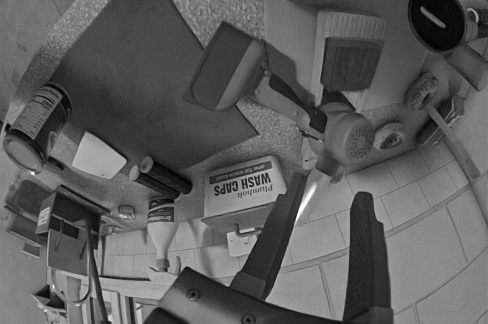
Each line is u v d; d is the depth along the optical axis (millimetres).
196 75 138
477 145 325
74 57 136
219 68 143
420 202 427
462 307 202
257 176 356
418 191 445
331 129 221
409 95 283
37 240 443
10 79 443
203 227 579
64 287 544
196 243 553
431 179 446
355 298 70
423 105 288
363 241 93
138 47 165
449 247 327
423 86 252
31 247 509
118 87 196
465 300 209
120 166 312
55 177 289
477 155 331
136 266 549
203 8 152
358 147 222
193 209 541
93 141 242
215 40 132
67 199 357
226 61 143
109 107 214
